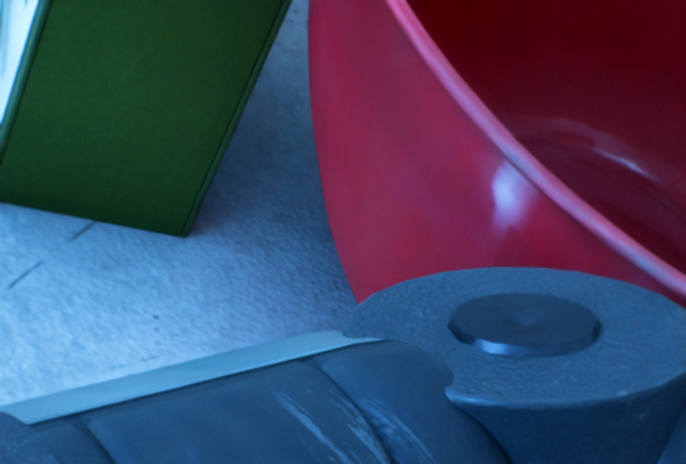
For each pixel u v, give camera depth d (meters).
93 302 0.495
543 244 0.377
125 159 0.494
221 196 0.537
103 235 0.511
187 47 0.463
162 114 0.481
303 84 0.582
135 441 0.088
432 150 0.389
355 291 0.484
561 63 0.601
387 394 0.095
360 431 0.092
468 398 0.095
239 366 0.098
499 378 0.097
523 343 0.101
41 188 0.500
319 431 0.092
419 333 0.103
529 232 0.377
